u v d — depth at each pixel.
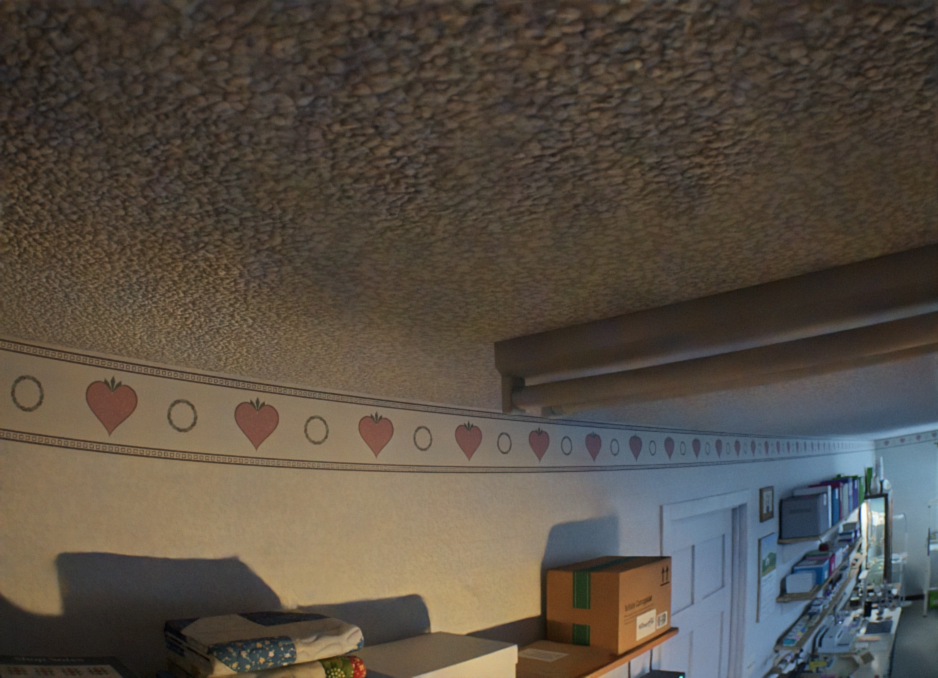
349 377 0.980
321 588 0.993
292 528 0.980
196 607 0.821
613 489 1.722
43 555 0.668
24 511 0.664
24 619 0.618
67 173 0.309
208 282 0.514
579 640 1.301
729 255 0.465
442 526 1.225
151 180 0.330
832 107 0.257
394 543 1.129
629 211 0.391
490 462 1.362
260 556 0.924
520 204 0.382
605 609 1.277
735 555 2.508
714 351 0.620
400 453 1.182
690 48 0.229
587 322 0.662
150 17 0.199
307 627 0.790
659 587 1.402
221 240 0.425
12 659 0.550
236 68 0.239
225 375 0.947
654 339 0.605
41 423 0.710
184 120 0.274
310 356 0.820
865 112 0.256
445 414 1.290
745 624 2.400
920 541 6.315
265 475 0.965
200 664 0.656
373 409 1.156
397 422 1.192
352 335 0.708
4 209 0.342
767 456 2.907
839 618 3.865
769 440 2.969
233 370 0.923
